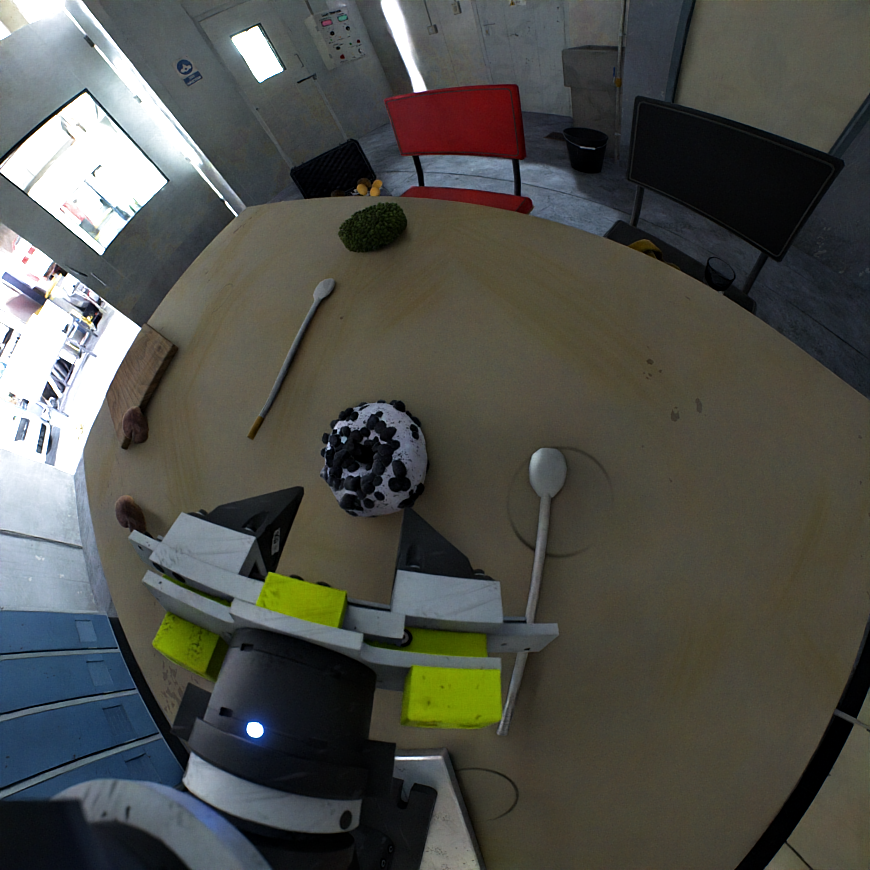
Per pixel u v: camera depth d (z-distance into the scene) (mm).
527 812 115
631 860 69
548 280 260
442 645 106
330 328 312
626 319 226
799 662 86
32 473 1557
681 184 365
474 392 243
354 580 220
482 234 304
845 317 592
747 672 104
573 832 95
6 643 469
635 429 198
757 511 144
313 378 294
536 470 203
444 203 345
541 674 163
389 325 290
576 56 800
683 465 178
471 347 257
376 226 313
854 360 542
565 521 195
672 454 184
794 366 155
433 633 110
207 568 101
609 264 248
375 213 337
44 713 419
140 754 611
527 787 126
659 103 256
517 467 216
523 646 120
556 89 1554
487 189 1481
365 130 2601
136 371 442
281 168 2296
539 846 96
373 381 273
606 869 71
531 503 205
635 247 494
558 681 157
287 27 1112
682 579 154
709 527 158
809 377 146
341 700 74
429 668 87
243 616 82
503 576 194
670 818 76
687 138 275
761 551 133
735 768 75
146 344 466
